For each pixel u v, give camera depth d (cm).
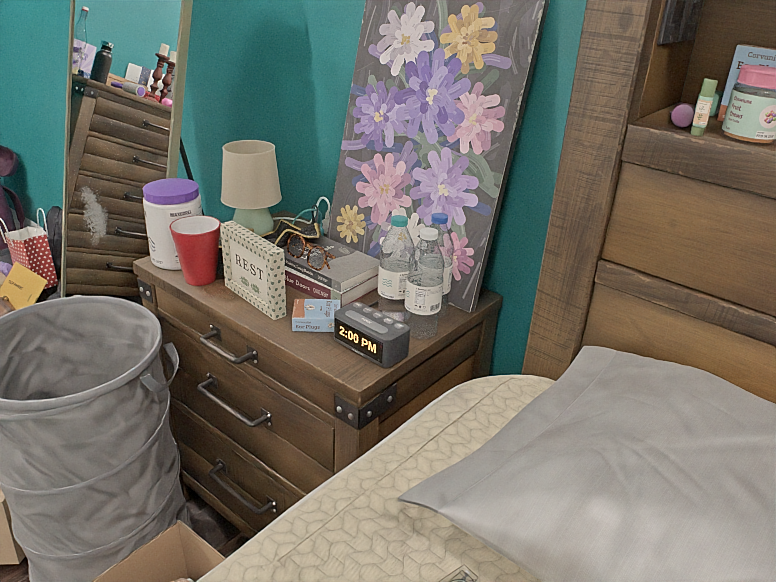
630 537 55.8
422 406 122.9
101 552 126.9
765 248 75.6
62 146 246.5
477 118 115.4
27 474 115.0
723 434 64.9
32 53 236.9
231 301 123.0
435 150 121.9
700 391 72.7
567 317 95.7
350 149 134.8
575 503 58.9
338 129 148.1
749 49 80.0
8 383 134.0
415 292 109.6
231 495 146.7
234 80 165.9
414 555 66.6
